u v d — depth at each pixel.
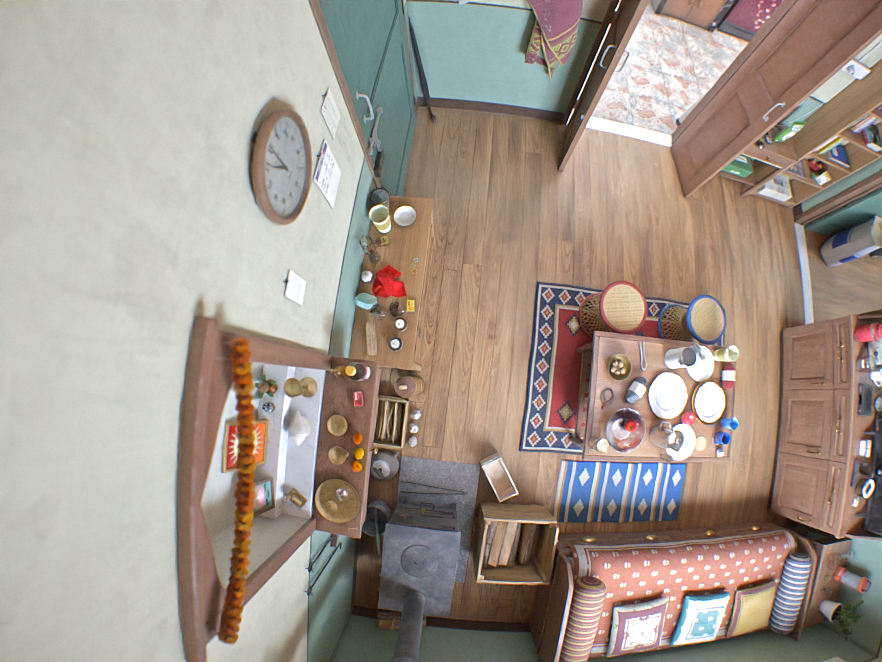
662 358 1.912
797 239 2.465
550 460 2.264
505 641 1.873
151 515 0.473
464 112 2.636
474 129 2.611
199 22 0.425
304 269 1.077
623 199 2.516
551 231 2.483
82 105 0.285
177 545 0.531
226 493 1.053
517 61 2.070
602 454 1.844
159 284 0.490
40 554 0.261
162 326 0.507
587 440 1.857
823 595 1.483
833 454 1.632
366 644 1.727
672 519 2.170
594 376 1.905
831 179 1.996
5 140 0.207
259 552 0.941
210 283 0.629
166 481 0.519
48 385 0.300
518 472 2.260
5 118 0.201
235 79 0.566
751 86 1.570
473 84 2.346
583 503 2.212
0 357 0.237
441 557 1.712
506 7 1.661
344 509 1.289
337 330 1.475
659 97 2.667
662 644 1.634
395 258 1.739
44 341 0.293
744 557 1.689
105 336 0.390
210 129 0.539
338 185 1.257
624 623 1.591
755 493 2.176
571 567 1.763
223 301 0.680
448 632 1.944
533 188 2.531
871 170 1.640
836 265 2.354
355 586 2.143
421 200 1.781
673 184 2.536
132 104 0.359
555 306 2.396
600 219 2.494
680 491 2.199
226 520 1.044
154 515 0.480
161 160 0.444
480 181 2.543
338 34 0.947
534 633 1.901
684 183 2.477
